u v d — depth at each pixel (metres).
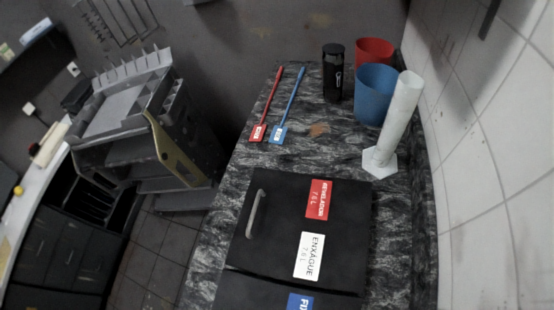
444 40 0.376
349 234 0.421
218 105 1.346
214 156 1.272
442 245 0.328
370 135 0.641
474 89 0.277
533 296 0.106
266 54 0.947
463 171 0.303
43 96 0.868
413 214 0.468
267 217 0.462
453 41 0.336
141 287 1.156
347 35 0.786
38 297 0.533
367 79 0.648
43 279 0.601
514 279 0.141
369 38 0.711
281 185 0.505
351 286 0.359
